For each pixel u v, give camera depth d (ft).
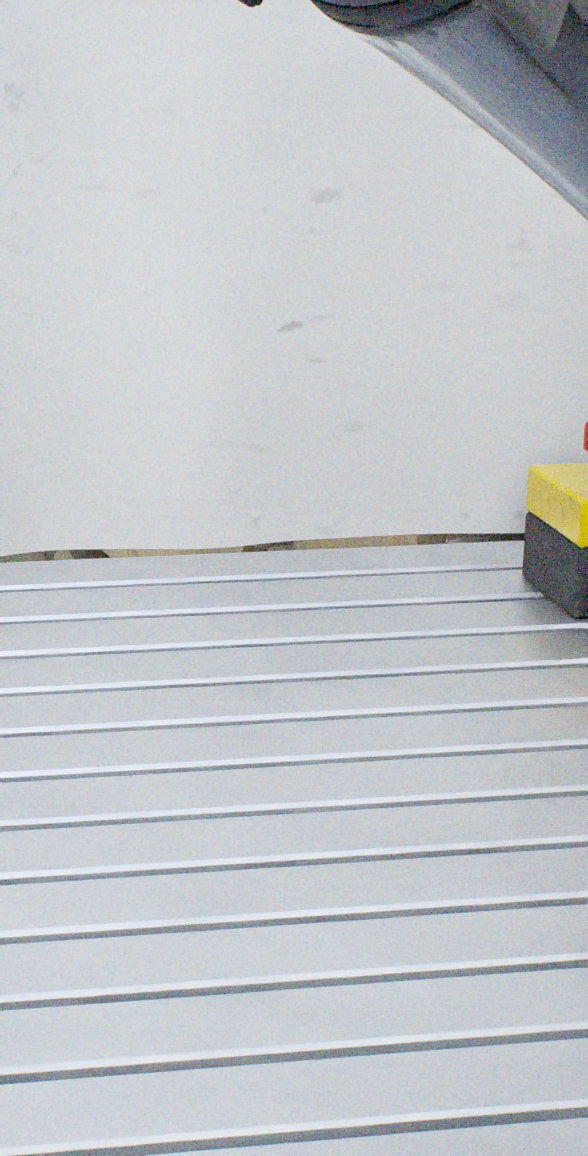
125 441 4.352
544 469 4.196
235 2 4.174
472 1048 2.709
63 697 3.700
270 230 4.290
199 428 4.351
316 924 2.991
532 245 4.395
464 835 3.246
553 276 4.413
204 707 3.670
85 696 3.705
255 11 4.183
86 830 3.243
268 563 4.331
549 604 4.142
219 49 4.191
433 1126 2.580
